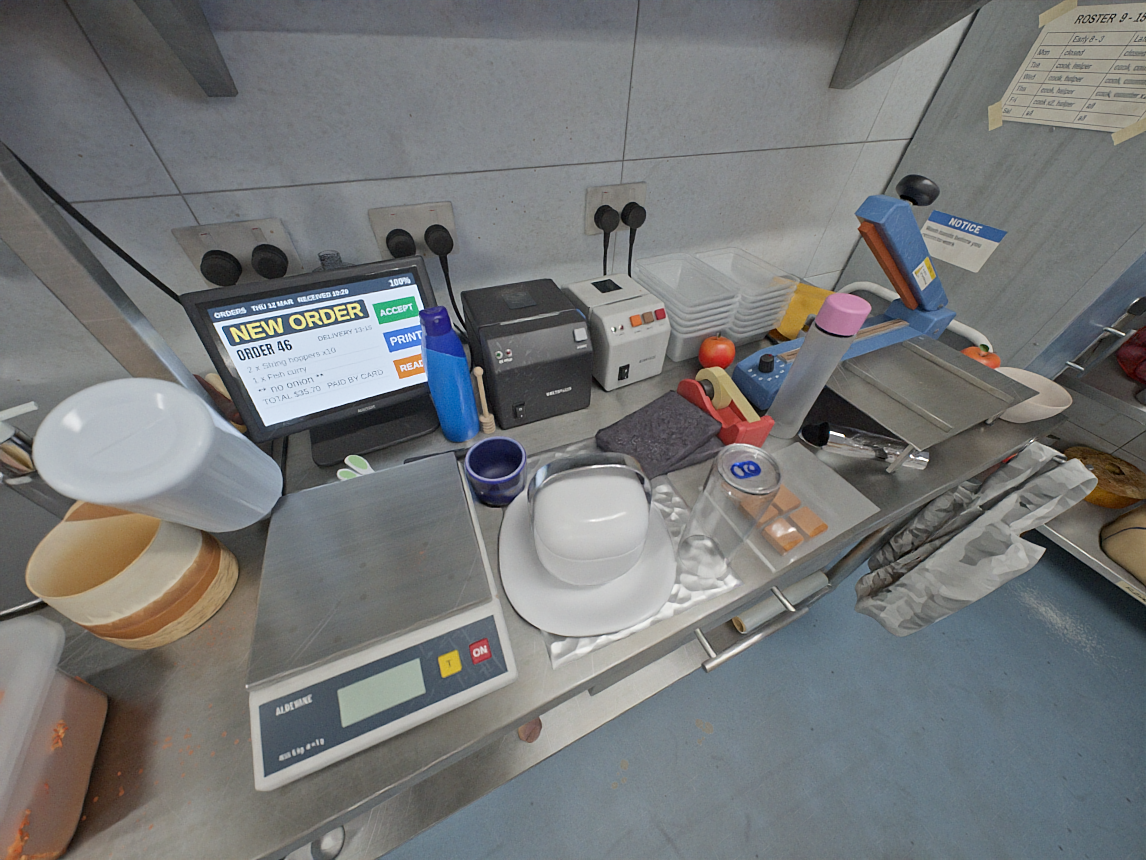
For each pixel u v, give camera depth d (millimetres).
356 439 546
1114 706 1127
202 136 440
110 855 276
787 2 603
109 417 257
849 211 963
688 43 582
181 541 359
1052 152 710
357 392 505
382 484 431
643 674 940
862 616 1285
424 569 365
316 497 417
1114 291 741
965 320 886
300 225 528
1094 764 1034
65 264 305
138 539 390
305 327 466
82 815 289
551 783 977
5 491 481
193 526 347
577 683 357
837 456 563
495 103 532
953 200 848
